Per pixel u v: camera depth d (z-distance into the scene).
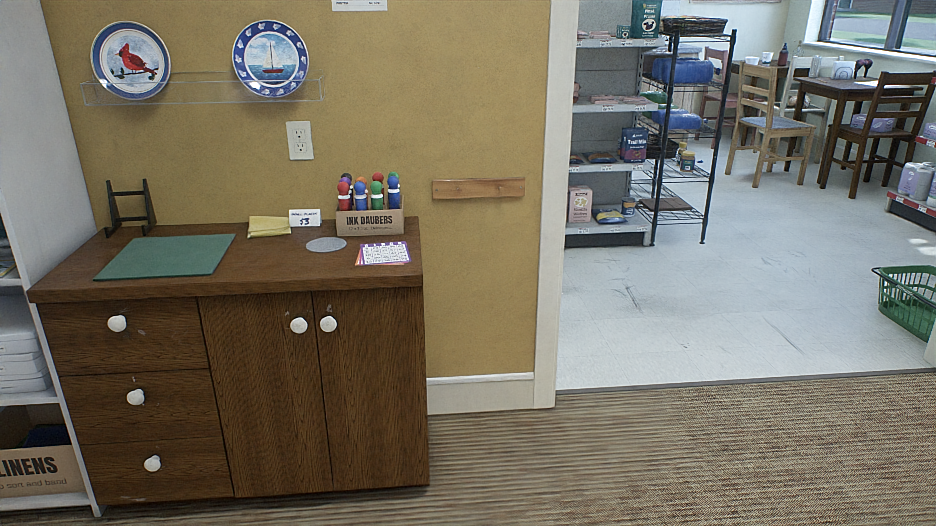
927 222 4.007
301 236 1.837
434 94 1.875
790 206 4.444
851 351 2.693
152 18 1.726
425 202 2.004
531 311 2.194
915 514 1.866
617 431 2.218
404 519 1.857
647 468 2.048
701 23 3.350
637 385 2.465
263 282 1.565
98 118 1.814
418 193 1.990
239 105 1.836
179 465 1.778
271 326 1.636
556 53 1.847
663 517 1.860
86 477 1.812
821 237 3.901
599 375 2.536
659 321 2.939
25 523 1.849
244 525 1.839
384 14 1.777
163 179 1.899
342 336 1.667
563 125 1.932
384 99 1.868
